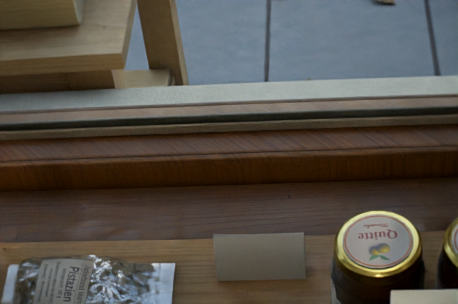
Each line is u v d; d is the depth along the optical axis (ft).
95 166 3.370
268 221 3.275
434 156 3.272
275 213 3.295
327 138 3.331
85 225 3.333
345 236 2.691
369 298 2.669
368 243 2.668
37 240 3.307
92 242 3.233
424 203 3.264
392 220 2.713
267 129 3.370
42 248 3.234
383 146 3.291
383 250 2.648
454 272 2.621
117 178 3.433
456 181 3.314
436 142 3.275
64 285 2.984
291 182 3.409
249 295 3.040
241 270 3.064
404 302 1.985
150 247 3.199
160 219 3.322
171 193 3.394
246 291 3.051
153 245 3.203
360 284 2.668
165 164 3.349
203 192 3.384
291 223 3.261
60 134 3.426
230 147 3.344
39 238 3.312
